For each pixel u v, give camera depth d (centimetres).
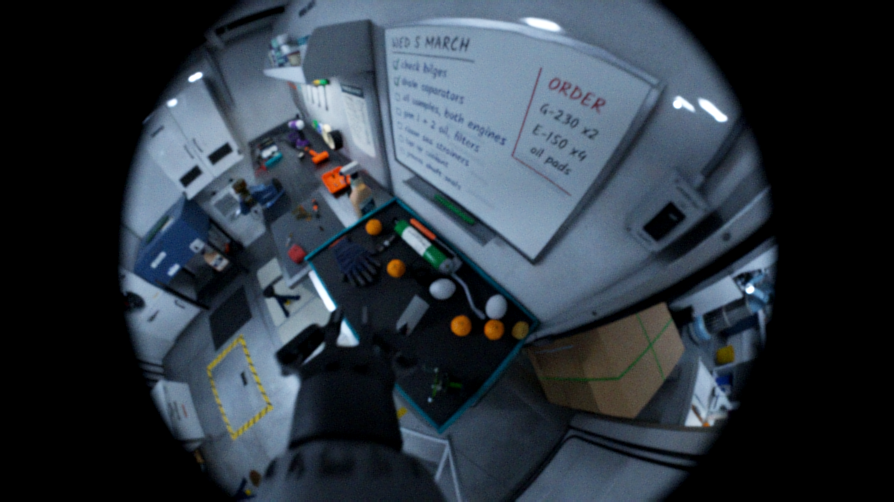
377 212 79.7
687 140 11.5
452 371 51.7
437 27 22.9
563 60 16.4
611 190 23.6
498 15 16.9
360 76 44.7
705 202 11.4
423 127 44.2
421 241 67.1
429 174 55.3
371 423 8.2
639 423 59.7
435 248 66.4
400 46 30.4
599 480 50.2
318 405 8.0
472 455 100.5
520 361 139.4
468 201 50.4
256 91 97.8
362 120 60.7
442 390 44.8
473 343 56.3
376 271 64.3
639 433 54.5
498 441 106.4
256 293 147.3
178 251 80.6
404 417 113.5
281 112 129.7
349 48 32.3
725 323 96.8
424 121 42.5
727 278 87.8
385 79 40.2
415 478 5.6
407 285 64.6
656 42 7.6
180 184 72.8
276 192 91.3
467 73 27.0
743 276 74.2
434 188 56.9
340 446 5.9
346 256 65.8
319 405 8.0
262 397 101.1
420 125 44.4
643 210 18.7
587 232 31.1
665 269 18.4
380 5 24.4
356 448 6.0
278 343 128.1
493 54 21.8
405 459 6.8
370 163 79.3
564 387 101.4
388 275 66.0
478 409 119.6
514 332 55.8
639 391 56.3
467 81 28.2
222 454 58.5
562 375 102.4
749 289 66.2
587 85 16.7
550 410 117.7
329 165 110.6
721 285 95.5
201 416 69.5
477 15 18.4
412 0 20.8
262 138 130.2
